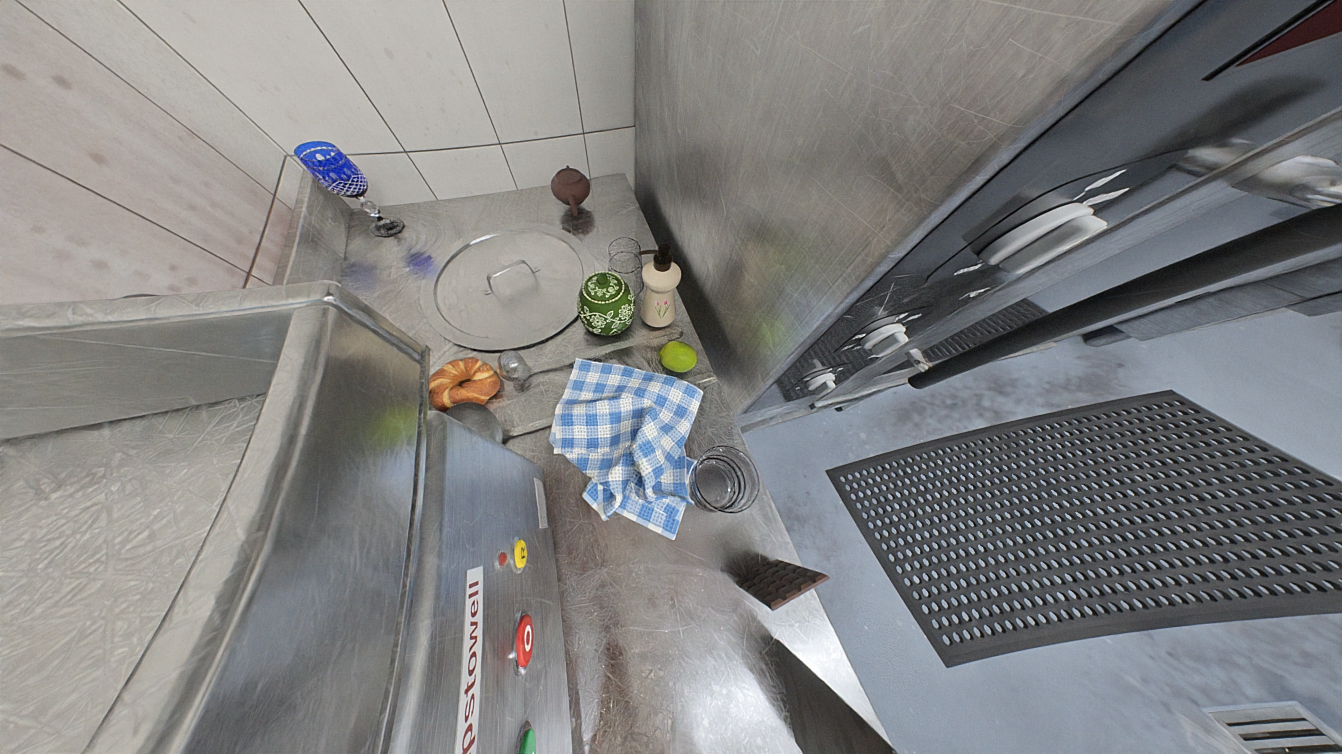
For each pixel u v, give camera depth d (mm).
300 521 88
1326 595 1227
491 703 207
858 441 1404
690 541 436
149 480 136
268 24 555
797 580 332
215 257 499
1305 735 1099
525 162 772
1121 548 1245
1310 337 1652
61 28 476
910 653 1089
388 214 758
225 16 548
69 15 489
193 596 76
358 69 598
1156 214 309
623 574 418
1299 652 1170
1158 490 1344
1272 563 1255
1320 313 1292
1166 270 321
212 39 562
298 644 84
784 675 373
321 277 618
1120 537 1269
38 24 461
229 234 526
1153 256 415
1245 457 1404
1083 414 1468
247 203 568
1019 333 398
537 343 591
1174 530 1280
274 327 120
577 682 373
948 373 475
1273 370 1581
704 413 525
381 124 659
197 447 141
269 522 83
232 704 74
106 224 425
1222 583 1220
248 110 622
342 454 103
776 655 384
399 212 762
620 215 769
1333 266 1265
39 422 138
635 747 353
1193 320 1427
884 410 1474
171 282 449
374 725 99
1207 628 1175
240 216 550
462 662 184
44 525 130
